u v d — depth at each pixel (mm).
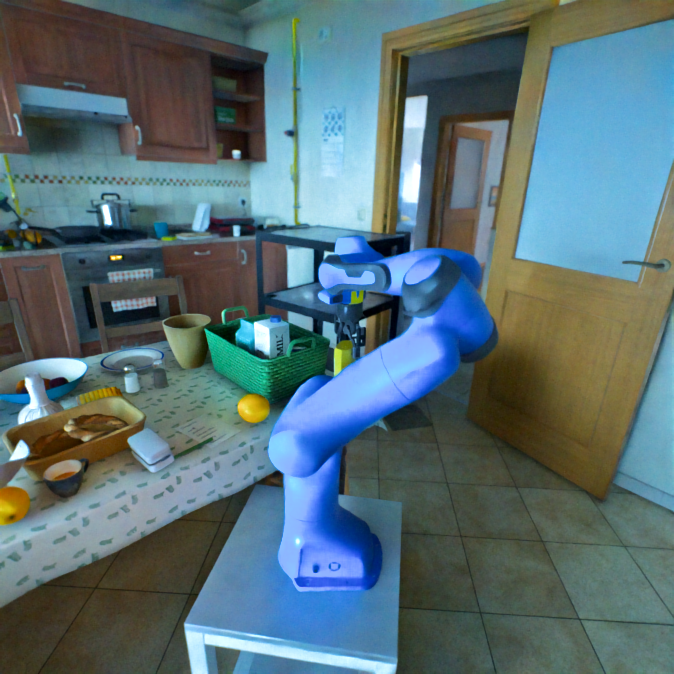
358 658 742
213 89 3181
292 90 3197
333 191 3121
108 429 1056
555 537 1775
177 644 1315
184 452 982
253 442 1047
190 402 1208
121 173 3181
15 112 2455
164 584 1503
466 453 2300
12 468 779
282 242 2345
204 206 3504
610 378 1850
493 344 755
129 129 2912
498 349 2342
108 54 2668
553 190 1936
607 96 1686
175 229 3472
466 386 3054
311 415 702
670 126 1533
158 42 2823
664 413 1893
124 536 871
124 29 2675
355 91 2756
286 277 3791
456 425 2560
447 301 683
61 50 2510
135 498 872
